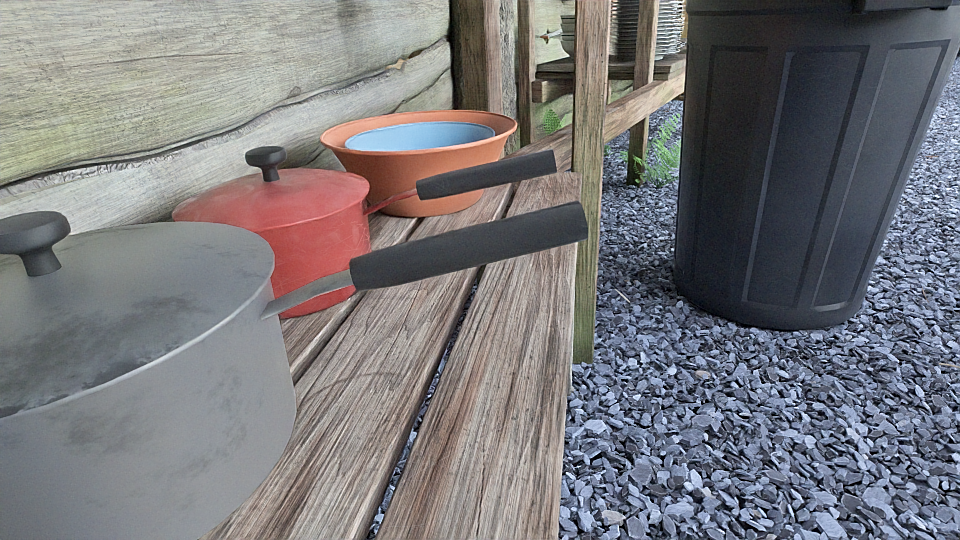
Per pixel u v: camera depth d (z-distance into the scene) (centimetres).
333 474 29.6
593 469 77.1
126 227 33.8
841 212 89.5
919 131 85.1
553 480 28.5
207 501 25.6
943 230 146.1
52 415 19.7
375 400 35.1
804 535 64.5
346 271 28.2
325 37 87.4
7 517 20.7
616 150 233.5
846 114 81.7
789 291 98.1
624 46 184.6
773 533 66.0
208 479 25.4
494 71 88.2
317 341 42.5
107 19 48.2
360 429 32.7
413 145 75.8
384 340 41.5
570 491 74.4
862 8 71.4
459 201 65.1
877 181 87.5
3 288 24.8
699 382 90.1
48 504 21.0
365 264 26.9
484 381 36.3
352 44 97.5
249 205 41.9
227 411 25.6
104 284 24.9
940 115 260.5
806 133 84.6
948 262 123.9
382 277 26.8
